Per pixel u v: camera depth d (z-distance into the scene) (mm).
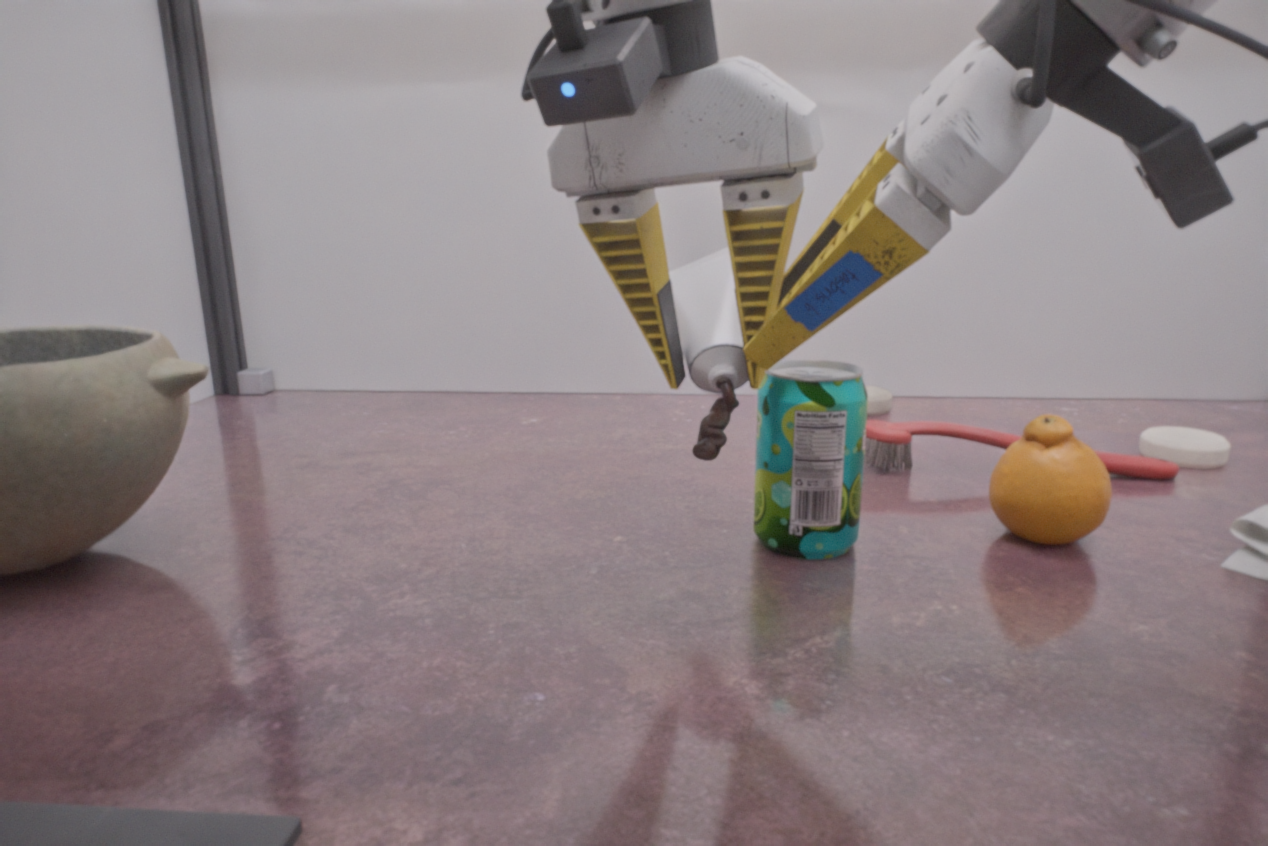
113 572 494
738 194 413
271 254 936
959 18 821
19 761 326
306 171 909
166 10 847
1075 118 837
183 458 716
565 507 595
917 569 491
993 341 901
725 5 834
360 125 891
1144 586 467
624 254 455
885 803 300
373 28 864
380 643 412
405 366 959
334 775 317
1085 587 467
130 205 812
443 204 907
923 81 838
